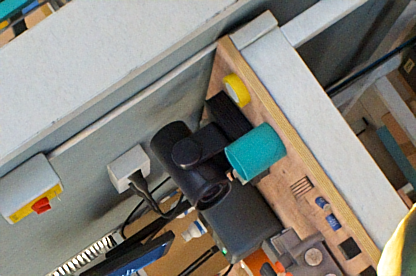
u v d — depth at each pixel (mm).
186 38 1826
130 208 3192
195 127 2643
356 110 4358
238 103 1976
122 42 1813
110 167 2402
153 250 2627
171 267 3338
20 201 1915
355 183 1895
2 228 2337
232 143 1960
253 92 1912
